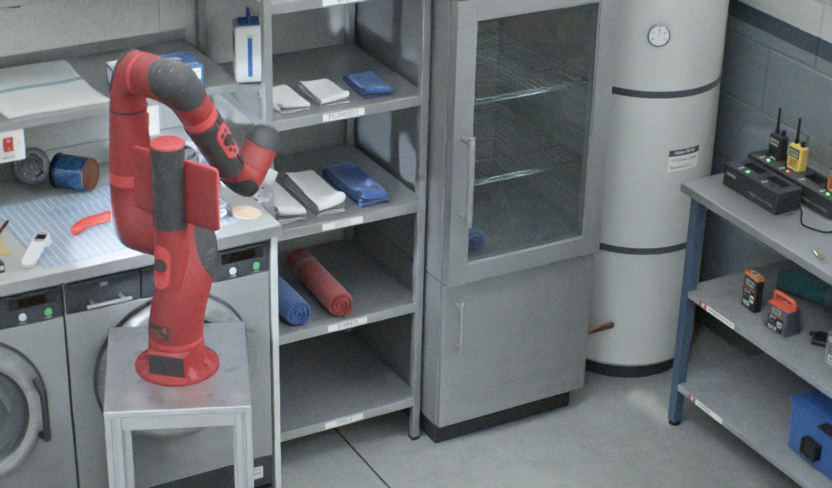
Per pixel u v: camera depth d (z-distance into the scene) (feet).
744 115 18.389
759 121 18.179
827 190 16.105
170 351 13.345
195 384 13.395
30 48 15.366
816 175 16.452
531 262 16.716
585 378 18.679
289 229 15.618
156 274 13.147
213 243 13.296
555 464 17.118
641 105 17.162
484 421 17.629
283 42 16.676
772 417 17.048
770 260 18.491
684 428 17.794
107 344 14.816
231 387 13.370
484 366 17.077
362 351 18.046
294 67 16.324
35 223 14.910
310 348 18.073
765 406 17.238
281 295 16.250
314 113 15.260
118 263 14.351
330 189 16.179
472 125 15.676
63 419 14.869
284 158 17.101
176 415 13.084
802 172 16.480
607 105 16.380
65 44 15.524
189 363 13.425
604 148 16.586
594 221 16.914
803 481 16.025
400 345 17.524
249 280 15.263
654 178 17.523
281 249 17.676
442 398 16.969
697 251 16.934
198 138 13.150
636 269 17.995
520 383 17.426
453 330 16.673
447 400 17.014
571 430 17.706
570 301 17.306
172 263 13.075
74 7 15.419
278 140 14.017
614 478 16.915
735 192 16.486
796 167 16.504
